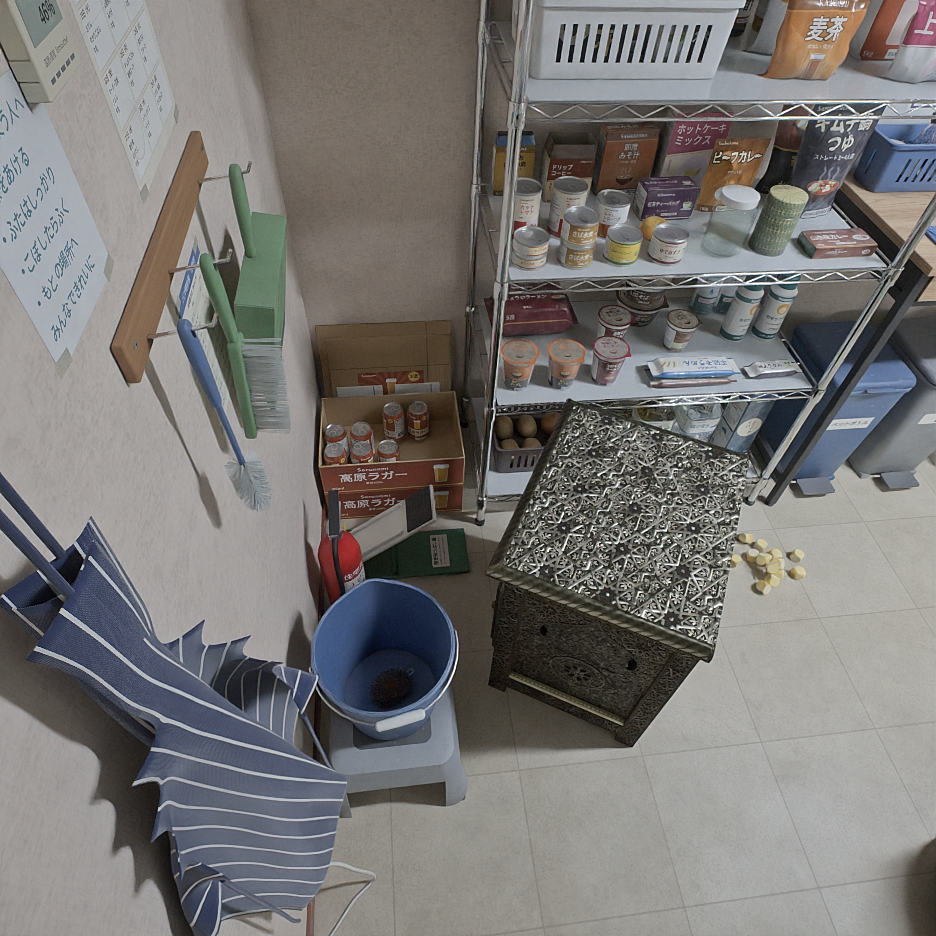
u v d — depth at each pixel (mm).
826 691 1655
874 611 1811
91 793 475
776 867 1395
